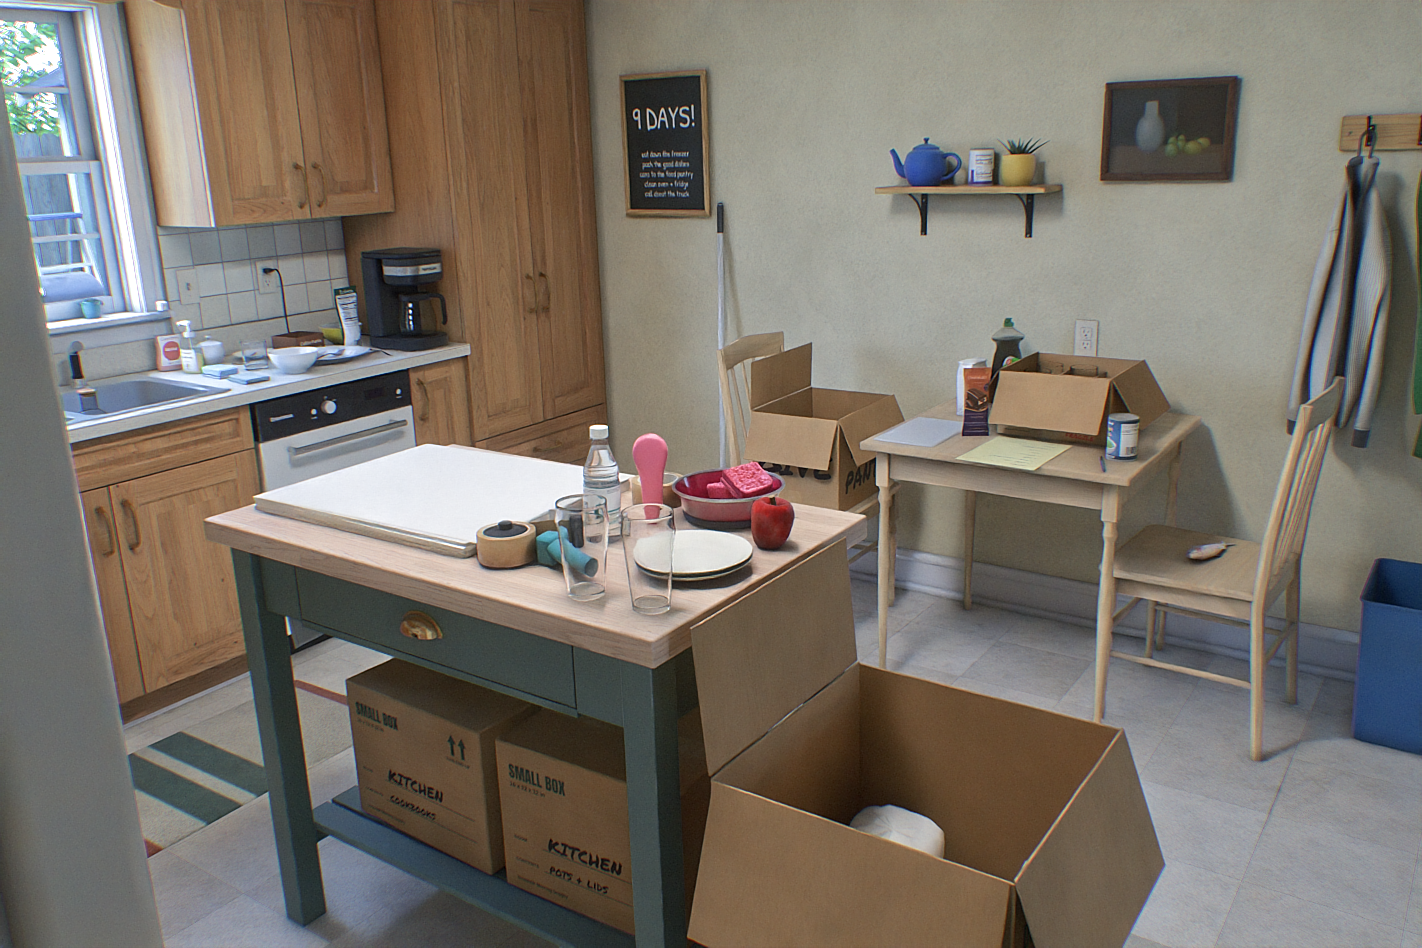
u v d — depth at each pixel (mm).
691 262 4436
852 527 2102
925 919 1488
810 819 1592
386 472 2424
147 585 3286
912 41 3730
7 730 405
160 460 3269
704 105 4200
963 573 4070
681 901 1847
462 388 4173
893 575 4011
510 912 2155
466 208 4049
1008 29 3548
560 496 2221
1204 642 3640
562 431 4628
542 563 1938
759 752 1789
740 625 1740
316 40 3820
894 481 3942
